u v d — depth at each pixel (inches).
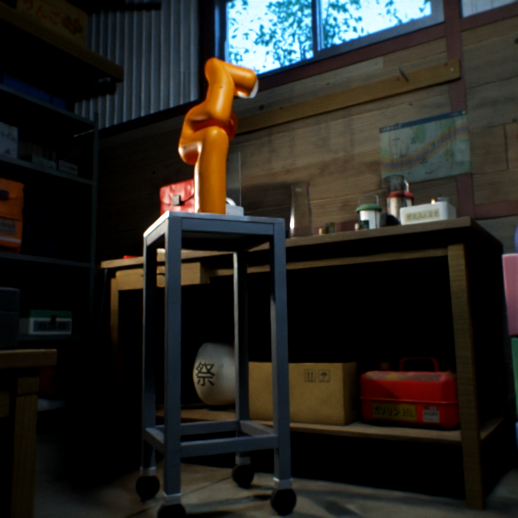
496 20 83.99
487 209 81.47
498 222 80.57
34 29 107.94
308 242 70.91
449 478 70.40
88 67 120.98
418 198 87.38
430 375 67.20
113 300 90.52
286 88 103.49
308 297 95.82
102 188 127.92
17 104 113.21
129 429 112.14
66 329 118.56
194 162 68.83
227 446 55.86
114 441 86.71
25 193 129.85
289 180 100.70
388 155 90.70
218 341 87.69
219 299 106.09
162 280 84.30
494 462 76.96
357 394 74.70
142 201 120.39
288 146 101.74
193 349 105.04
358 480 70.24
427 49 89.50
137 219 120.57
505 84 82.31
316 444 91.62
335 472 74.48
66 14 120.11
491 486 66.44
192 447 54.49
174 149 117.05
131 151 124.11
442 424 65.20
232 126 83.86
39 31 108.91
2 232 105.06
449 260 62.26
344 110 96.29
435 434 63.29
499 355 75.42
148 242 66.67
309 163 98.94
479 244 72.38
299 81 102.11
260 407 76.24
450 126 85.74
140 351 115.52
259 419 76.09
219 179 65.11
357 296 90.97
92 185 123.48
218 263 80.04
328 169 96.63
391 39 93.04
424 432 64.67
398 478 70.84
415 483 68.36
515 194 79.74
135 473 75.94
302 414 72.93
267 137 104.74
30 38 108.87
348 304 91.66
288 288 95.58
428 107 88.28
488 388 78.57
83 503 62.62
